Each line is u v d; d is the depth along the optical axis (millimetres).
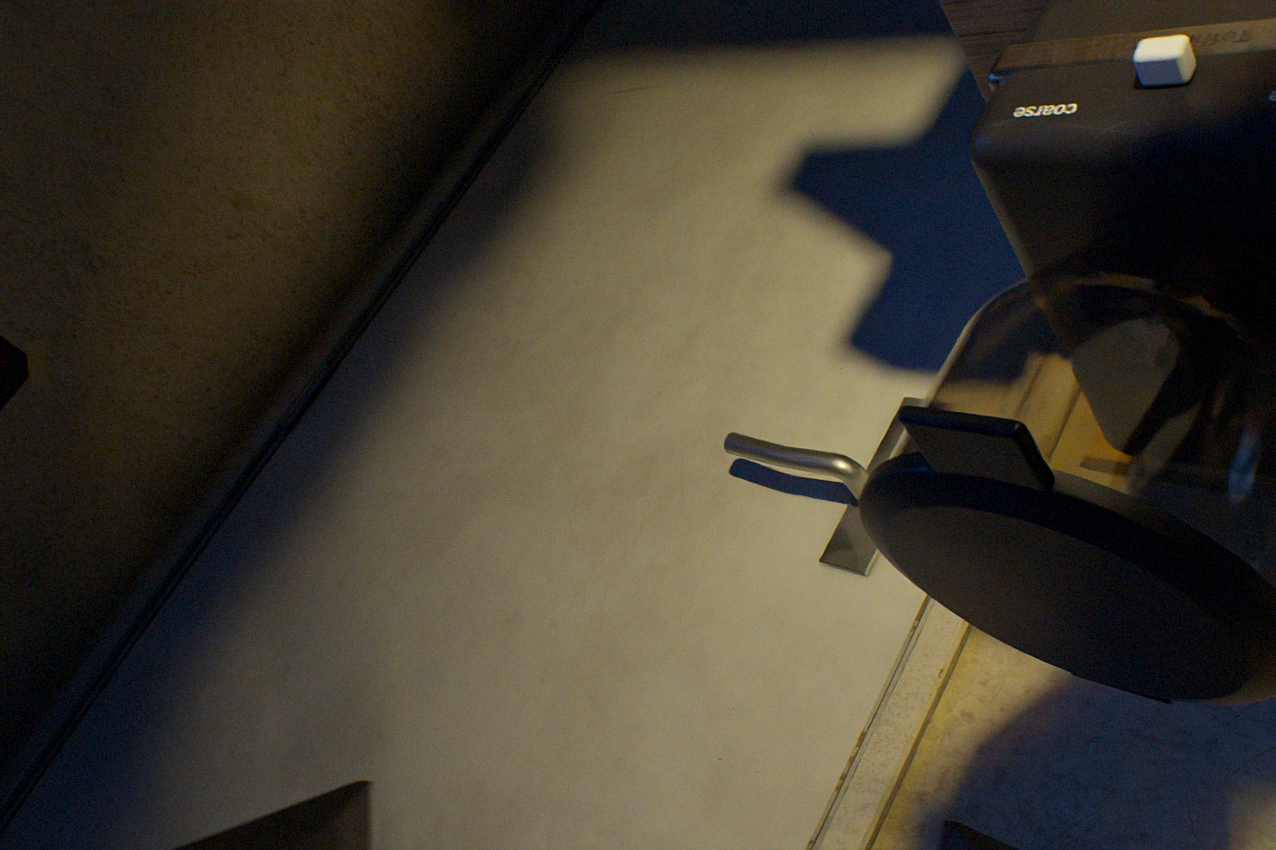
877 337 963
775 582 867
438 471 1220
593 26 1694
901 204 1050
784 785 760
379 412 1368
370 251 1635
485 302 1383
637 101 1471
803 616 833
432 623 1071
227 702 1184
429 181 1687
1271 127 282
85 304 1376
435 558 1130
